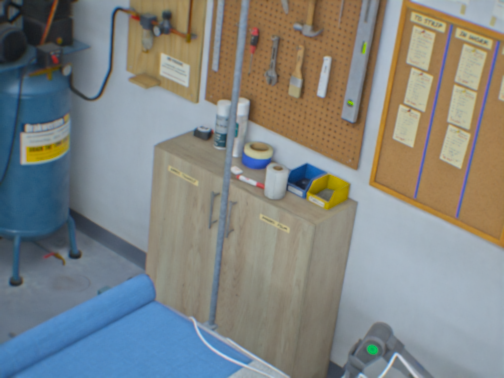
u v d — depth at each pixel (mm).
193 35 4226
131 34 4483
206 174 4067
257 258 4045
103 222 5093
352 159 3930
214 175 4049
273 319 4105
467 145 3601
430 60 3580
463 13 3449
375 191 3944
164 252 4396
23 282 4779
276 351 4157
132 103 4658
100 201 5051
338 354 4366
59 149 4571
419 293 3975
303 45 3894
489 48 3420
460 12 3455
